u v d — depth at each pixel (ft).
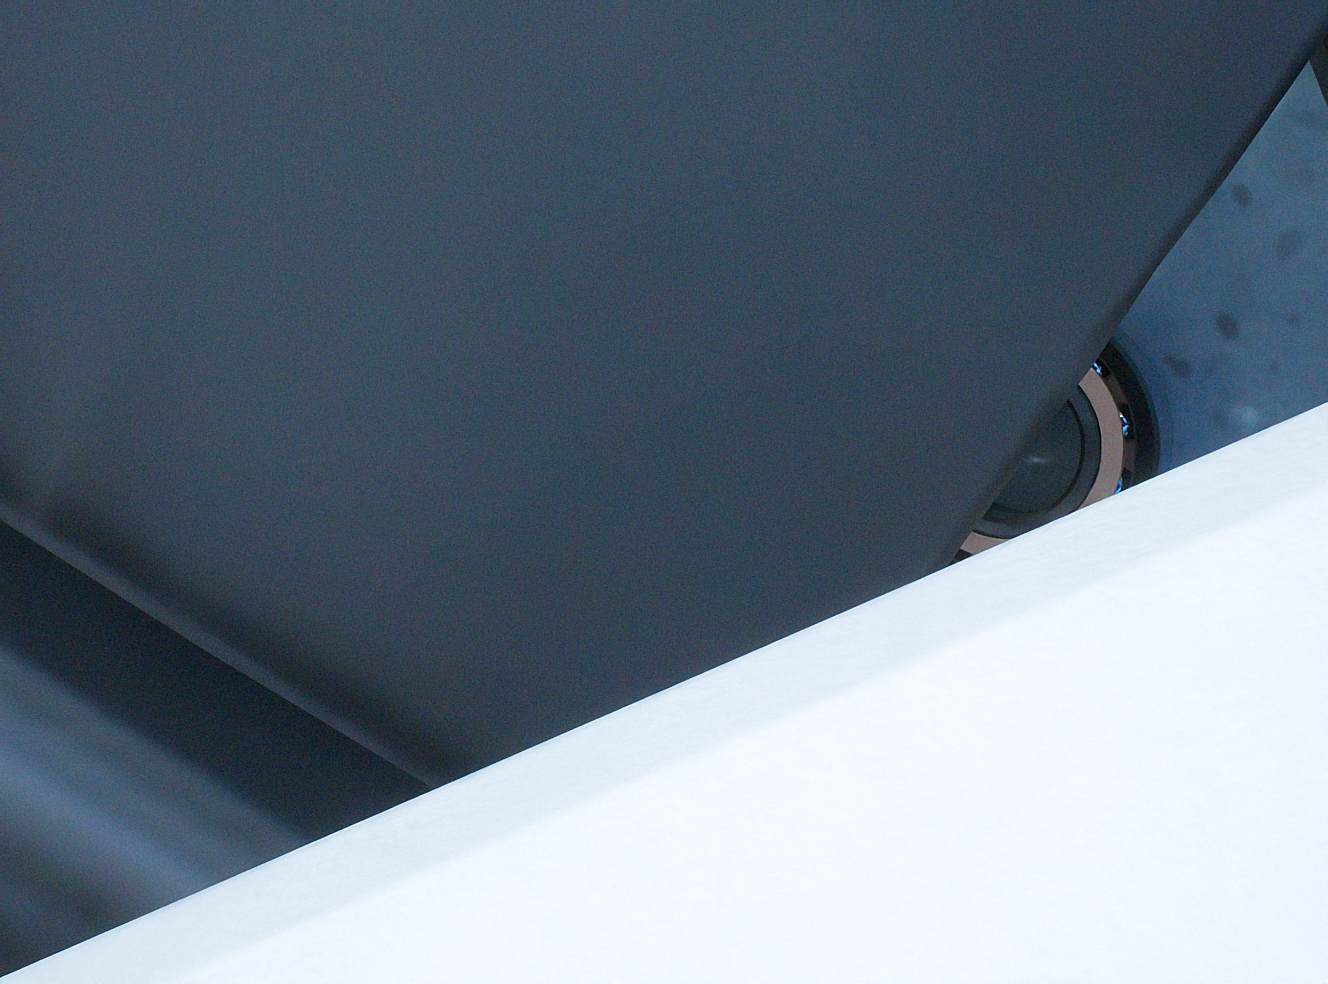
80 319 0.370
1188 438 1.961
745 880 0.199
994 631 0.211
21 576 0.370
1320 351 1.931
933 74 0.343
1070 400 1.904
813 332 0.355
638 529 0.367
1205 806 0.183
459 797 0.231
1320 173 1.921
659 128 0.350
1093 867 0.183
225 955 0.221
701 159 0.350
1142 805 0.186
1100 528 0.220
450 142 0.355
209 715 0.367
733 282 0.355
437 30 0.350
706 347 0.358
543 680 0.376
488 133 0.353
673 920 0.199
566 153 0.353
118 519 0.378
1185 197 0.343
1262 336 1.941
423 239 0.359
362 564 0.375
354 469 0.371
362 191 0.358
